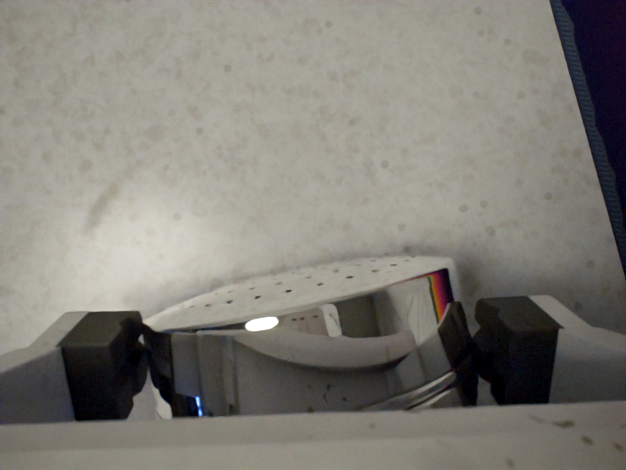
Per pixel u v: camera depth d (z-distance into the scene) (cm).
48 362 8.0
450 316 8.5
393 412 5.0
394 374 7.5
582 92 14.3
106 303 14.4
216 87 14.6
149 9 14.7
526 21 14.5
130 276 14.4
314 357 7.2
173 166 14.5
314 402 7.2
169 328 8.1
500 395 8.9
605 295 14.1
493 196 14.3
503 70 14.4
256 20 14.6
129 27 14.7
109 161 14.6
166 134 14.6
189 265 14.4
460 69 14.5
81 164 14.6
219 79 14.6
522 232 14.2
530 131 14.3
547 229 14.2
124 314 9.4
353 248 14.3
